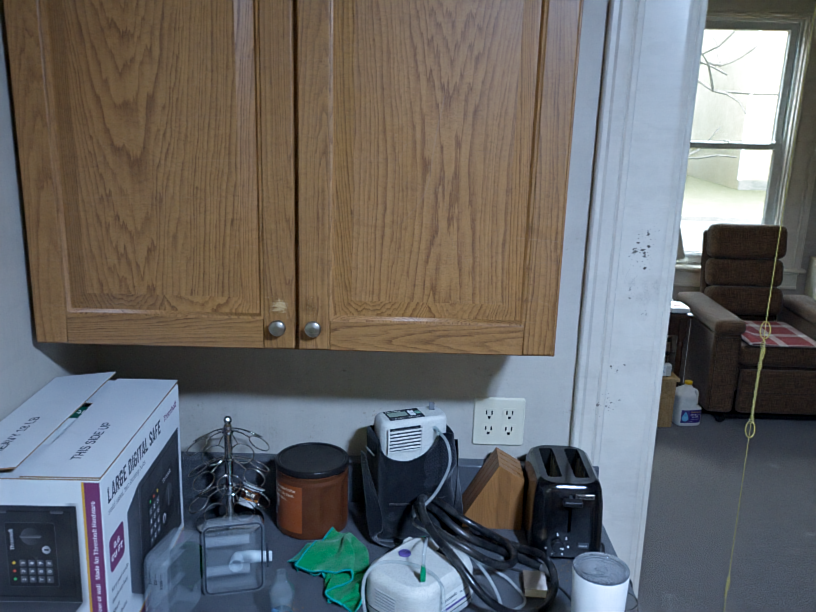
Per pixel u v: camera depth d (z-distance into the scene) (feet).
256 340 4.782
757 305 16.924
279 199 4.567
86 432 4.364
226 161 4.515
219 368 5.917
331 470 5.468
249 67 4.407
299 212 4.589
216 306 4.751
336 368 5.922
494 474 5.666
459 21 4.332
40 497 3.901
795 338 15.538
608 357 5.839
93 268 4.668
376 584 4.688
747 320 16.866
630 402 5.947
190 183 4.546
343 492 5.668
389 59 4.380
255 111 4.471
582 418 5.935
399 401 5.992
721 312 15.483
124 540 4.255
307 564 5.186
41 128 4.461
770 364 15.219
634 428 6.001
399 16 4.324
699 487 13.010
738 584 10.458
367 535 5.637
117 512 4.133
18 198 4.632
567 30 4.343
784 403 15.312
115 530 4.113
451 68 4.394
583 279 5.760
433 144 4.497
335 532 5.589
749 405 15.319
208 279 4.688
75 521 3.935
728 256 16.876
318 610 4.819
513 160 4.523
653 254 5.663
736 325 14.927
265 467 6.008
